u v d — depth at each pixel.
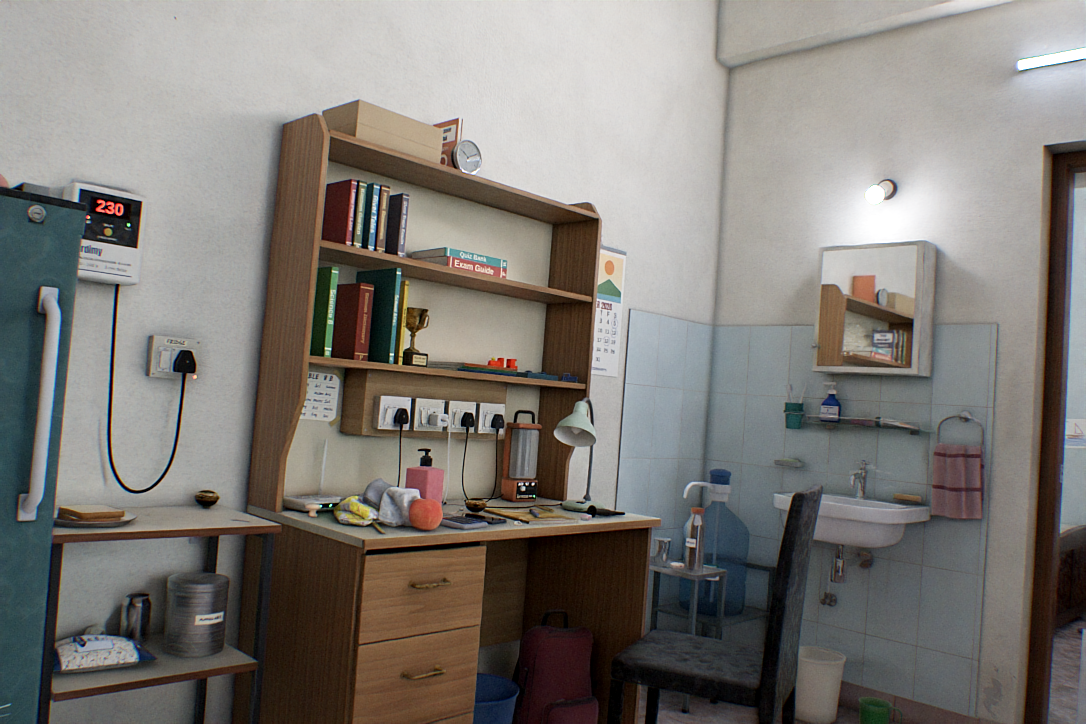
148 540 2.153
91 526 1.783
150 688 2.159
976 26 3.218
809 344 3.582
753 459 3.716
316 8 2.463
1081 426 6.042
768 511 3.644
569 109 3.227
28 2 1.930
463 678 2.161
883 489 3.309
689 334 3.787
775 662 2.067
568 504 2.745
